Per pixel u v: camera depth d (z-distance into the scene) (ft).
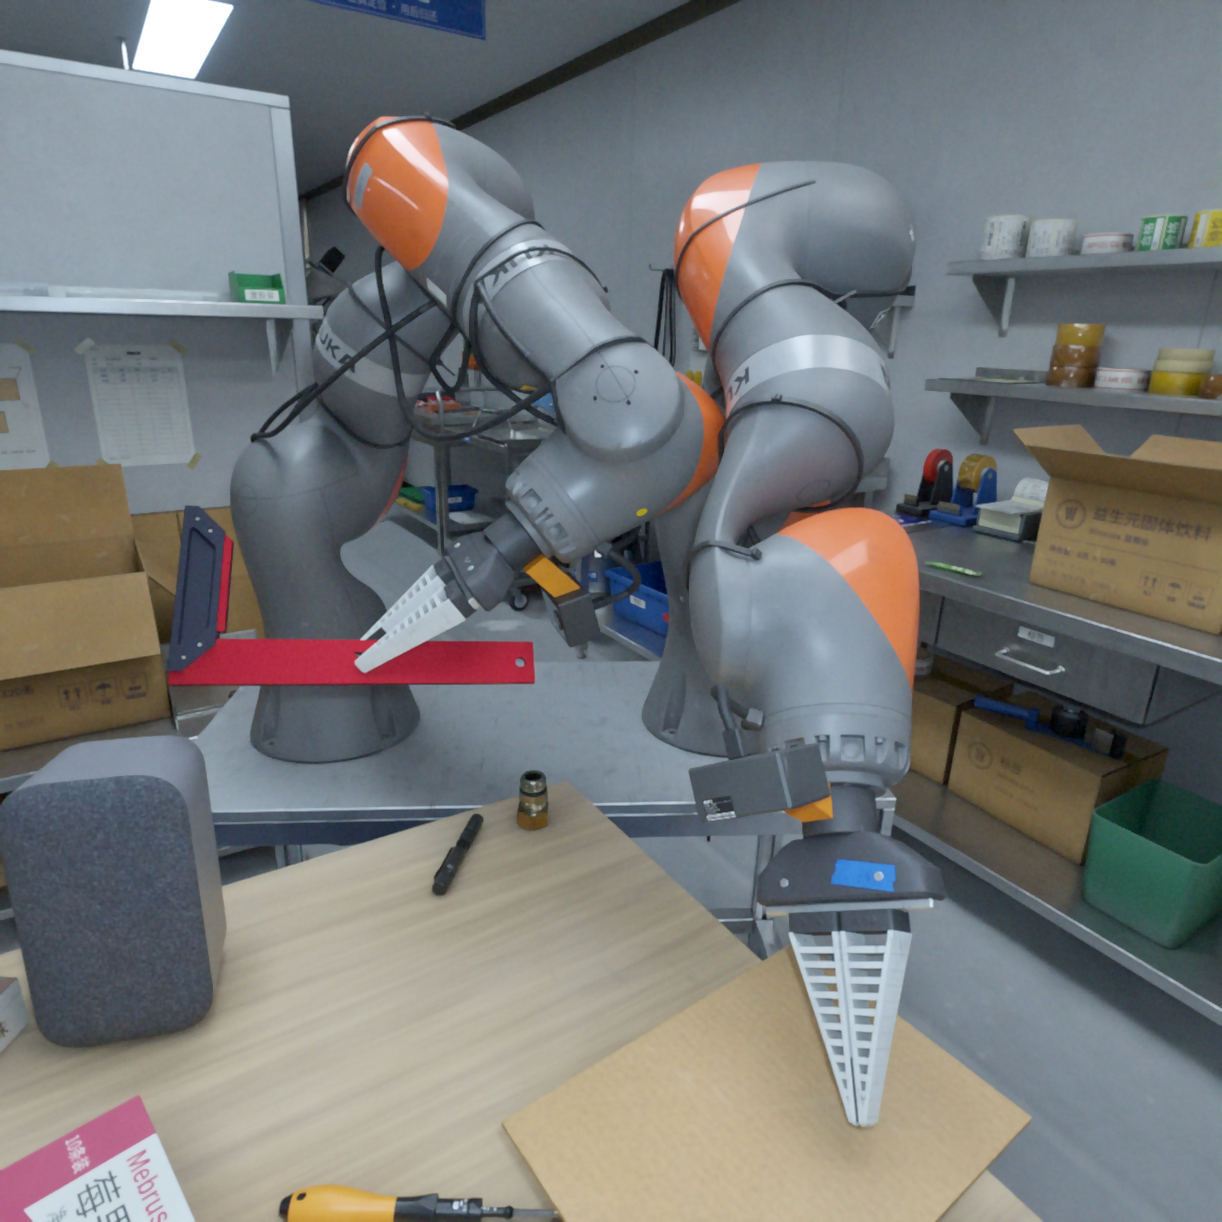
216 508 7.155
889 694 1.707
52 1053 2.065
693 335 10.492
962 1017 5.204
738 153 9.539
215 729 3.902
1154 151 5.992
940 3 7.193
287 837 3.326
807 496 2.131
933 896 1.531
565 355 2.177
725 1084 1.673
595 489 2.211
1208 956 4.865
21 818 1.867
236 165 6.581
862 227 2.310
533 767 3.640
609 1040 2.145
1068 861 5.718
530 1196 1.756
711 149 9.909
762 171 2.367
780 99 8.884
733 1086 1.669
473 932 2.514
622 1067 1.705
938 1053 1.758
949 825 6.103
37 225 6.019
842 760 1.654
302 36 11.153
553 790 3.295
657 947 2.472
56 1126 1.880
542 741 3.870
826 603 1.737
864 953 1.586
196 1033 2.134
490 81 12.987
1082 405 6.701
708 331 2.335
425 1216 1.667
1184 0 5.700
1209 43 5.618
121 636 5.383
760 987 1.923
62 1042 2.035
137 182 6.266
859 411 1.995
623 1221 1.411
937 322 7.699
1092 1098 4.671
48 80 5.824
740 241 2.271
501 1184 1.778
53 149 5.946
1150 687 4.539
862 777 1.680
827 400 1.976
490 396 15.445
